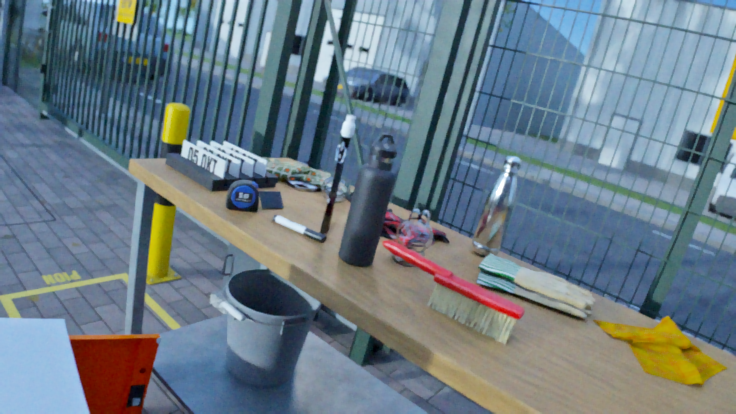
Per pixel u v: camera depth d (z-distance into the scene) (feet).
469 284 2.622
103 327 6.063
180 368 4.263
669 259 5.243
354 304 2.531
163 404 5.083
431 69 5.732
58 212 8.977
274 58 7.410
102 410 4.014
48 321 3.470
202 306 7.223
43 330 3.343
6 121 14.127
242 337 4.132
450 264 3.439
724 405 2.301
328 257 3.022
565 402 2.058
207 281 8.001
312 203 4.050
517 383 2.129
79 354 3.699
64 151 12.723
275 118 7.722
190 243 9.248
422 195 6.734
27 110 16.139
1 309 5.740
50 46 14.700
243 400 4.087
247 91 8.479
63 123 13.949
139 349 3.985
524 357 2.377
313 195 4.292
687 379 2.478
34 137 13.259
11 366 2.851
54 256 7.392
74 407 2.773
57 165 11.506
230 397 4.079
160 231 7.378
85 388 3.835
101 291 6.846
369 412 4.349
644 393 2.273
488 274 3.275
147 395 5.141
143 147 15.161
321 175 5.043
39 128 14.298
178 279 7.807
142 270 4.268
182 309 6.997
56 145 13.061
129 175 11.197
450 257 3.585
